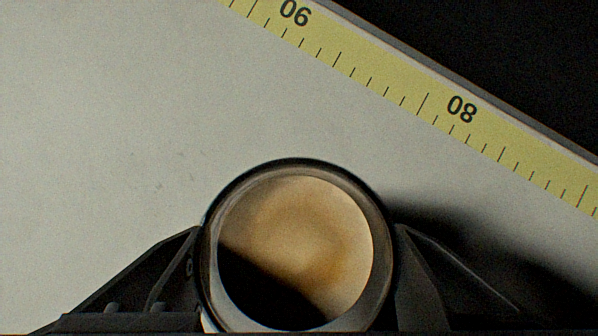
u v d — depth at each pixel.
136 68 0.174
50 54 0.171
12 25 0.170
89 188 0.171
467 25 1.120
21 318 0.166
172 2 0.177
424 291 0.092
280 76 0.180
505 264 0.186
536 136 0.190
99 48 0.173
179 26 0.177
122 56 0.174
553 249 0.188
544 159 0.189
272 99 0.179
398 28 1.101
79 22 0.173
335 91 0.182
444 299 0.082
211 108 0.176
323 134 0.181
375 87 0.183
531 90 1.129
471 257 0.185
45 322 0.167
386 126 0.183
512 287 0.186
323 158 0.180
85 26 0.173
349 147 0.181
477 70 1.117
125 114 0.173
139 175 0.173
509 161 0.188
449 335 0.053
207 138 0.176
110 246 0.170
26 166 0.169
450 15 1.116
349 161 0.181
